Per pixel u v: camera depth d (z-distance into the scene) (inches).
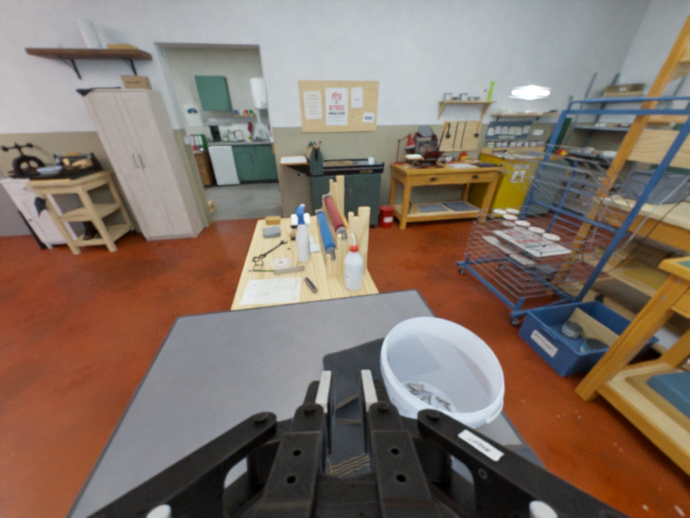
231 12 99.62
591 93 140.03
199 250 118.15
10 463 46.07
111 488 16.15
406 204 129.48
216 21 100.22
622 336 47.50
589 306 71.31
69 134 110.64
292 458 2.69
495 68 125.64
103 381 60.41
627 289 80.36
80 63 99.70
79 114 107.73
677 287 39.73
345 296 35.41
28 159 106.82
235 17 100.56
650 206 62.66
